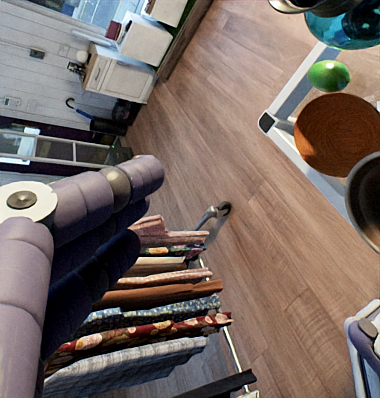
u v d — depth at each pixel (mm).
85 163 2707
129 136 3353
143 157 103
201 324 1116
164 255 1333
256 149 1613
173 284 1164
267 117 534
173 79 2730
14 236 54
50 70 2999
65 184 74
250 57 1850
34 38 2784
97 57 2655
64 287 87
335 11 297
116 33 2635
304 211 1279
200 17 2508
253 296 1396
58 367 957
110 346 979
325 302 1114
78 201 72
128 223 103
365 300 1005
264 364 1263
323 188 410
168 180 2351
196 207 1948
